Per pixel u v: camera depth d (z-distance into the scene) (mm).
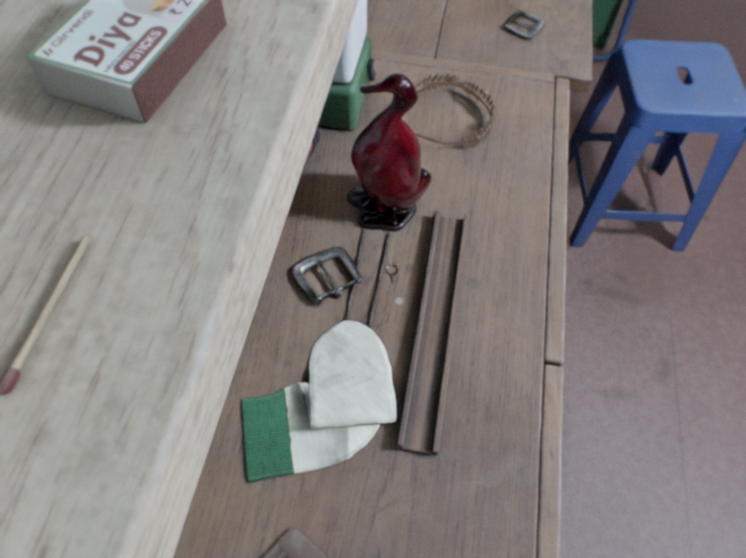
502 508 499
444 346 572
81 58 185
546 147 717
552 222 662
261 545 481
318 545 482
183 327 152
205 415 157
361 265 624
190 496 155
